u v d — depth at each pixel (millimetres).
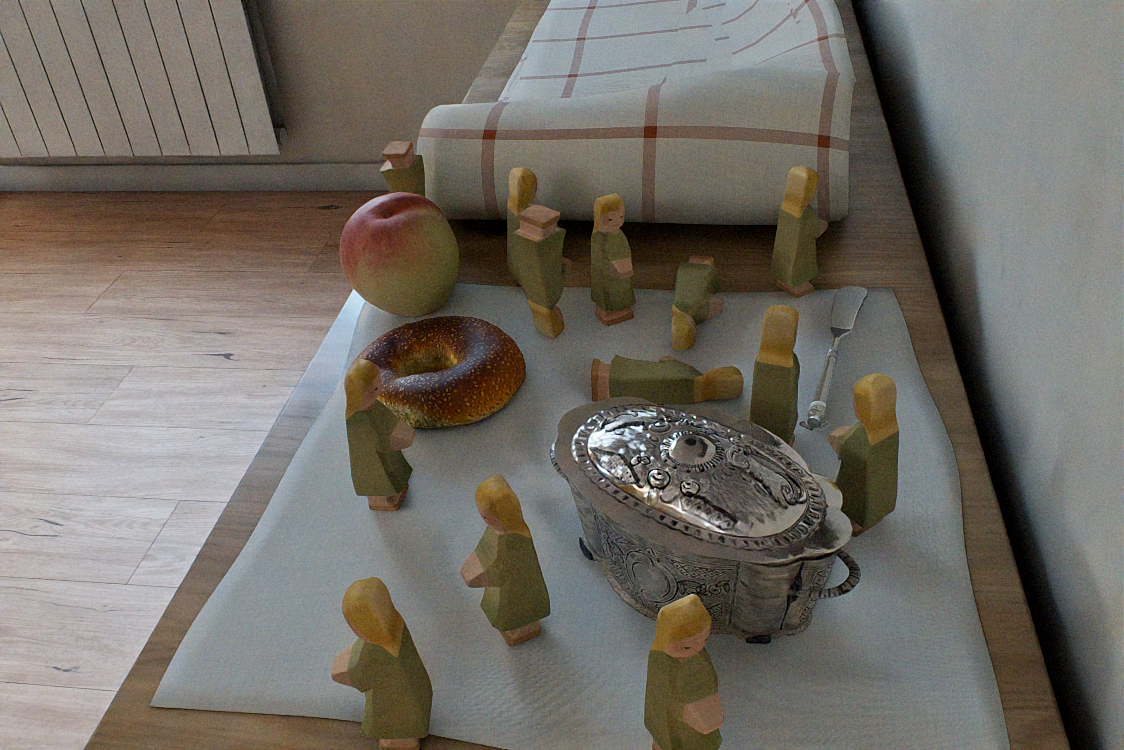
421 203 670
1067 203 468
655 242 750
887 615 455
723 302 651
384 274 644
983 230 619
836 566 480
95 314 2265
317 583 495
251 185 2732
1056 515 472
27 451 1877
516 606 442
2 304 2332
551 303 630
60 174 2798
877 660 436
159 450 1851
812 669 434
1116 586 399
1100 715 412
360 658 384
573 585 483
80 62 2471
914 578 471
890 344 623
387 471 517
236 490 558
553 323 643
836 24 885
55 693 1422
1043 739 401
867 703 419
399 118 2567
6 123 2603
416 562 502
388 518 529
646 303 681
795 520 418
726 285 694
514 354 600
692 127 713
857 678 429
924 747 401
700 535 415
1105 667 408
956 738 403
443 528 521
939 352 614
